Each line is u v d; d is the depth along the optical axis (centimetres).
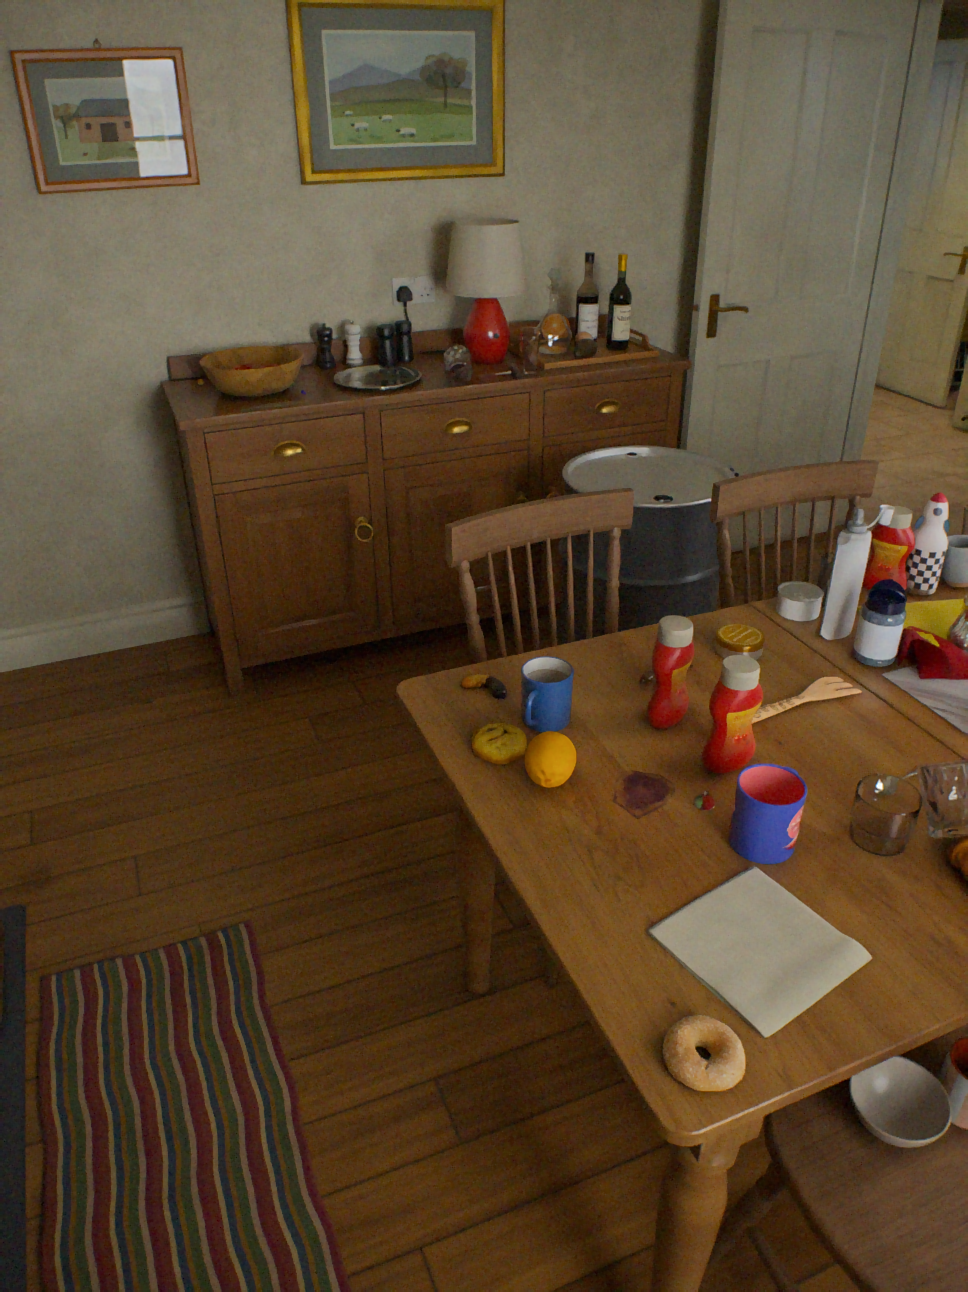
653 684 162.8
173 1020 192.0
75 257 265.4
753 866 123.3
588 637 212.7
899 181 341.2
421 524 296.3
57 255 263.4
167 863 232.9
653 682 163.3
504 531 195.0
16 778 262.7
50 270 264.5
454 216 300.7
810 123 310.2
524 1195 160.7
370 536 287.8
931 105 525.4
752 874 122.0
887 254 354.4
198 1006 195.0
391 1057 184.9
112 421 290.4
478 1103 176.1
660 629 144.0
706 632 178.3
